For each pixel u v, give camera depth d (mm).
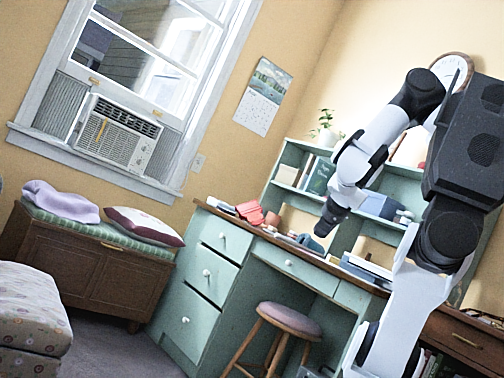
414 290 1423
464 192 1329
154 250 2551
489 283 2108
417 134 2626
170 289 2720
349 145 1429
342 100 3118
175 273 2737
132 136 2735
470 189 1293
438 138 1407
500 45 2450
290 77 3287
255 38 3109
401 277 1440
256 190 3372
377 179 2624
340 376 1798
